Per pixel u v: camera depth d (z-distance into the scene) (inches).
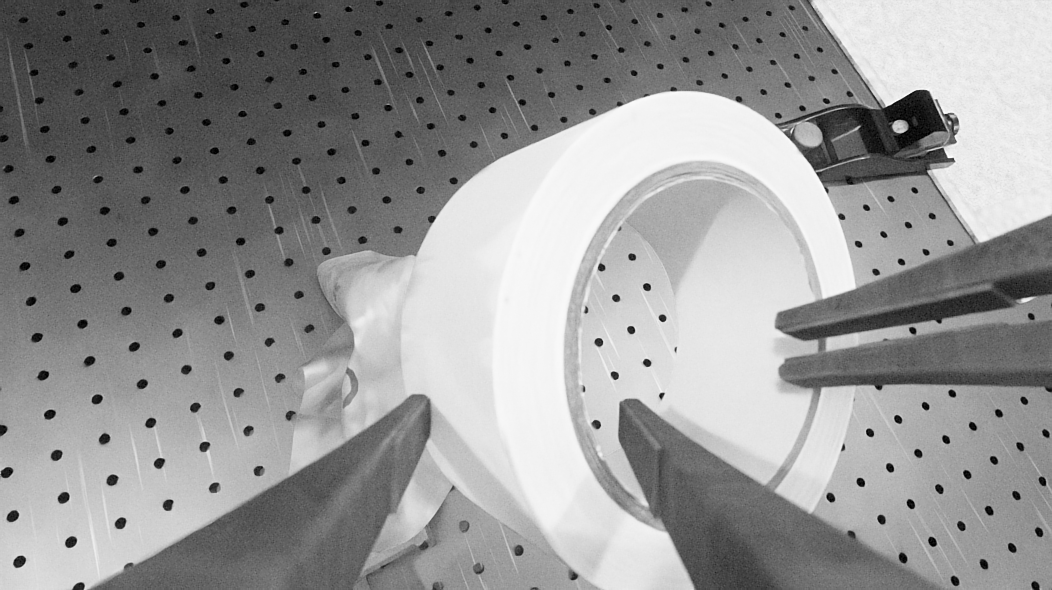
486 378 4.21
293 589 2.22
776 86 19.90
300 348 14.91
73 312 14.54
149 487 13.42
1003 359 3.58
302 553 2.35
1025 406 16.88
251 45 17.87
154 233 15.75
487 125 17.93
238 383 14.44
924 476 15.78
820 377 4.50
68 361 14.13
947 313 4.19
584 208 4.51
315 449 13.83
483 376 4.25
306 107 17.36
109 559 12.84
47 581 12.56
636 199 4.79
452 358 4.72
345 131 17.24
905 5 21.82
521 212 4.30
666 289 16.76
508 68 18.77
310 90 17.58
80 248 15.10
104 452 13.55
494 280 4.25
